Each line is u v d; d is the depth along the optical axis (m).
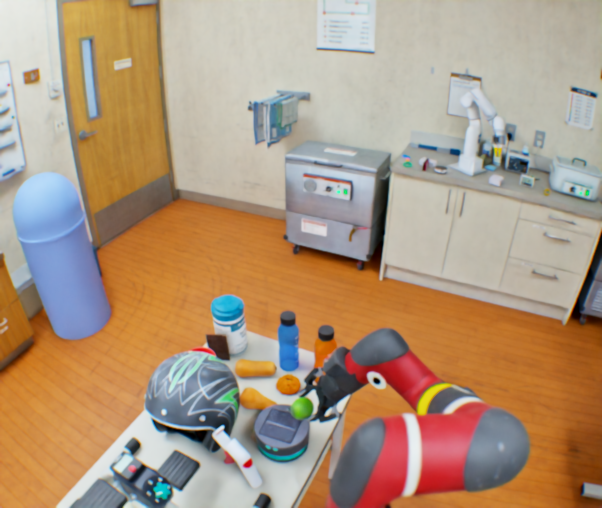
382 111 3.037
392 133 3.089
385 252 2.944
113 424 1.917
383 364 0.818
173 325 2.621
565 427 1.837
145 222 3.860
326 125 3.286
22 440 1.717
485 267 2.660
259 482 0.979
